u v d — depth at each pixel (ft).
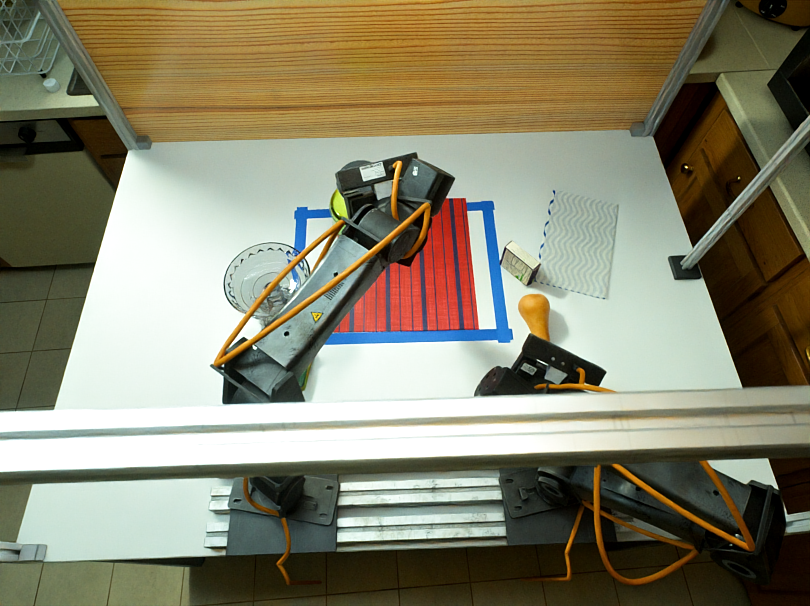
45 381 6.604
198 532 3.169
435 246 4.141
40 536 3.161
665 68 4.185
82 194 5.842
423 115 4.527
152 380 3.628
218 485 3.297
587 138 4.697
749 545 1.873
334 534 3.023
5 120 4.776
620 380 3.618
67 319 7.017
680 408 0.850
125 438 0.852
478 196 4.387
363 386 3.603
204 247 4.152
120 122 4.359
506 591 5.492
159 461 0.813
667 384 3.603
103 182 5.701
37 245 6.594
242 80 4.152
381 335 3.784
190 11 3.641
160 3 3.584
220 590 5.504
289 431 0.856
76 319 7.016
